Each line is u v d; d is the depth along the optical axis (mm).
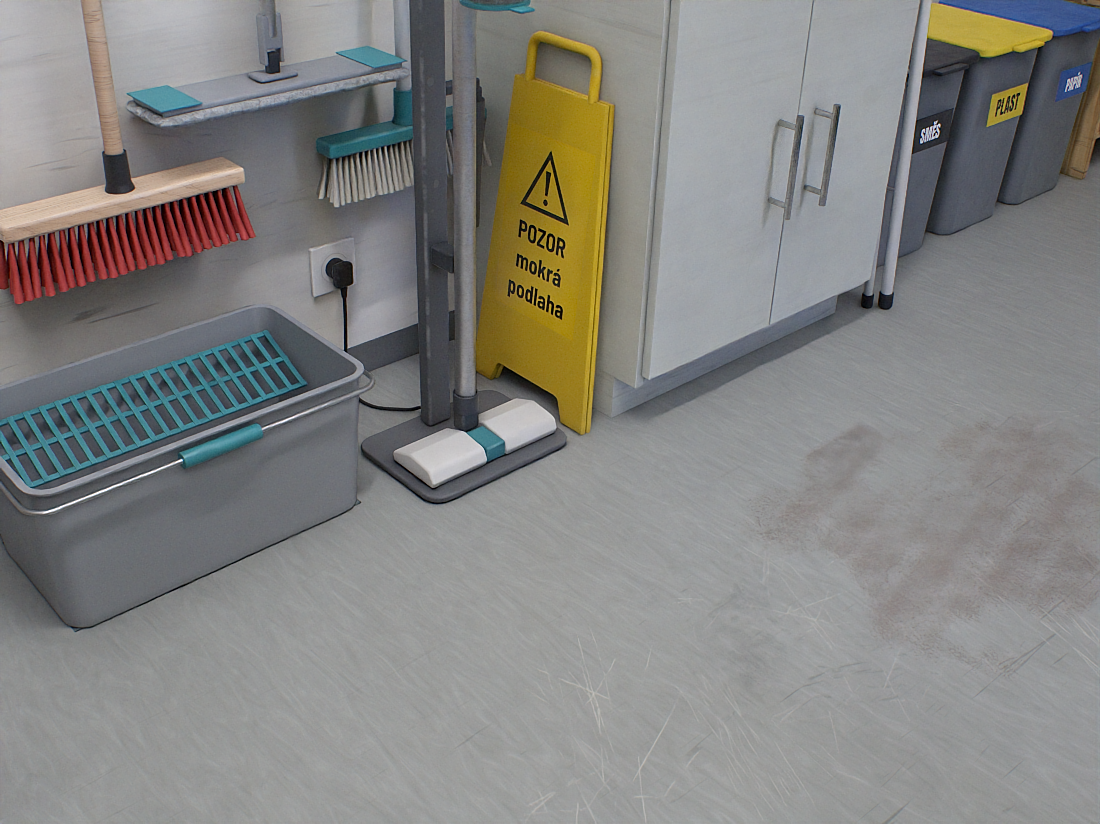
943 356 2237
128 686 1465
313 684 1478
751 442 1969
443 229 1796
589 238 1842
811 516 1801
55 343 1705
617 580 1663
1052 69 2712
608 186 1814
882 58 2003
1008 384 2155
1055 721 1457
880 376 2167
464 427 1890
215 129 1737
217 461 1564
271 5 1629
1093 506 1842
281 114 1801
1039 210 2873
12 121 1538
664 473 1887
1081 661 1548
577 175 1827
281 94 1654
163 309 1801
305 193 1887
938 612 1623
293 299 1956
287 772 1359
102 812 1303
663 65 1680
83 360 1674
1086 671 1533
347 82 1711
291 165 1849
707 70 1717
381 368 2140
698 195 1821
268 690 1467
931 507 1829
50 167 1597
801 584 1666
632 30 1691
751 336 2209
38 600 1592
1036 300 2452
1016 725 1450
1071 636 1589
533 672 1506
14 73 1515
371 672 1498
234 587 1627
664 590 1648
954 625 1602
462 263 1747
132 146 1663
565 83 1829
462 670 1506
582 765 1381
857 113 2019
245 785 1341
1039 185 2931
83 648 1518
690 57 1682
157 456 1495
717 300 1967
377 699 1460
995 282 2520
